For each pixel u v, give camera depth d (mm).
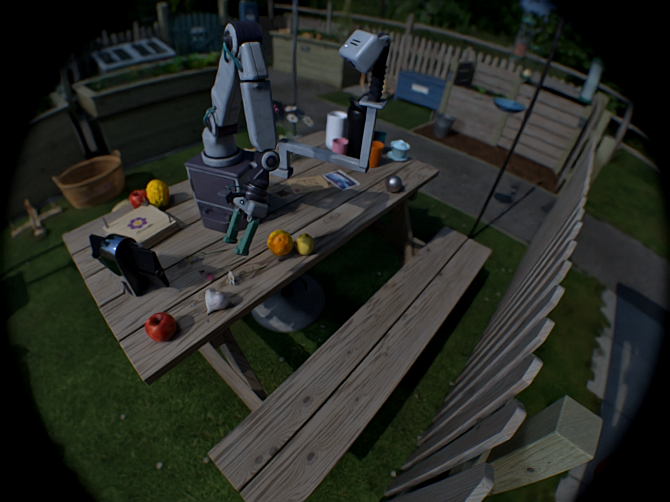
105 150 2583
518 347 662
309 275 1814
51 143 2025
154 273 750
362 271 1930
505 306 1411
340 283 1841
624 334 1727
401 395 1379
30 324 1406
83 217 2077
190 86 2712
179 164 2716
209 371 1376
